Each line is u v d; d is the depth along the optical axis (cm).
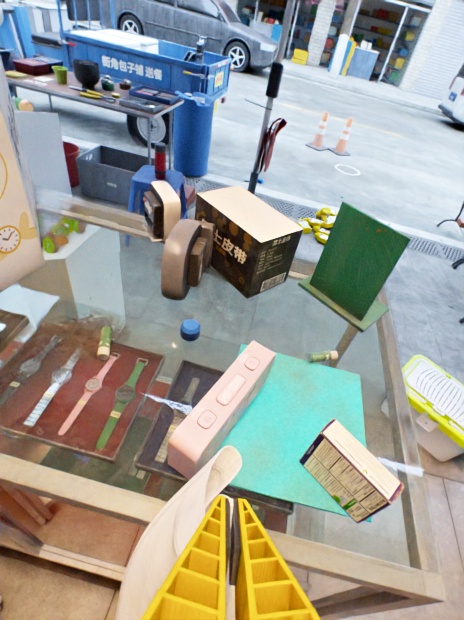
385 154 522.3
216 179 327.8
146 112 205.8
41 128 200.2
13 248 46.7
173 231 47.2
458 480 145.1
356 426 42.4
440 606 110.3
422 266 279.9
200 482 19.4
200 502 16.0
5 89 50.8
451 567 119.6
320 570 31.7
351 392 46.2
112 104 205.0
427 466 147.3
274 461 37.1
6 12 315.3
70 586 96.9
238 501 12.4
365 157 487.3
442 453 146.8
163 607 6.8
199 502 16.2
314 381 46.4
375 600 39.0
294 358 48.7
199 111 280.8
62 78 215.7
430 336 214.1
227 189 59.9
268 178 355.4
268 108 197.2
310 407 43.2
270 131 204.2
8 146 40.3
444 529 128.9
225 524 10.8
